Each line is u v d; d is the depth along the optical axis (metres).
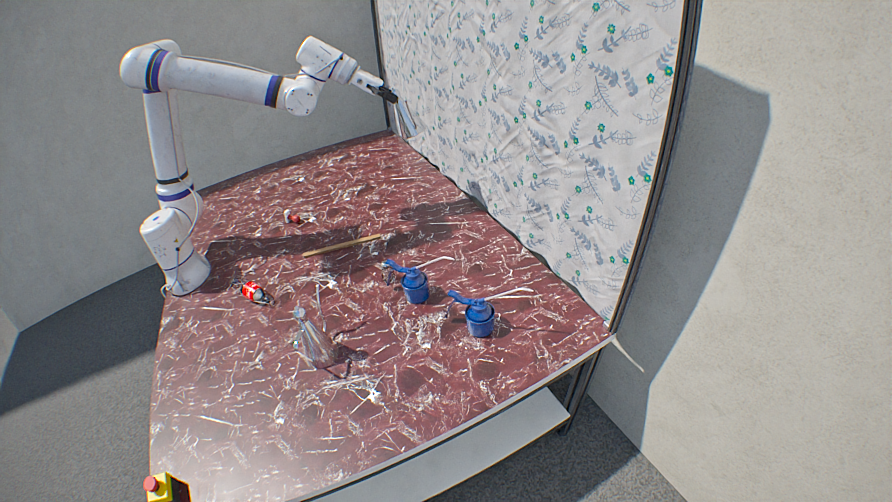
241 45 1.921
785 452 0.637
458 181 1.524
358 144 2.017
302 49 0.957
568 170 0.883
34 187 1.286
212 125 2.094
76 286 1.831
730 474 0.829
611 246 0.834
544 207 1.059
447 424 0.726
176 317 0.948
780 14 0.412
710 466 0.907
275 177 1.739
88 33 1.148
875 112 0.328
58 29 0.948
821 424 0.537
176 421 0.660
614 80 0.658
